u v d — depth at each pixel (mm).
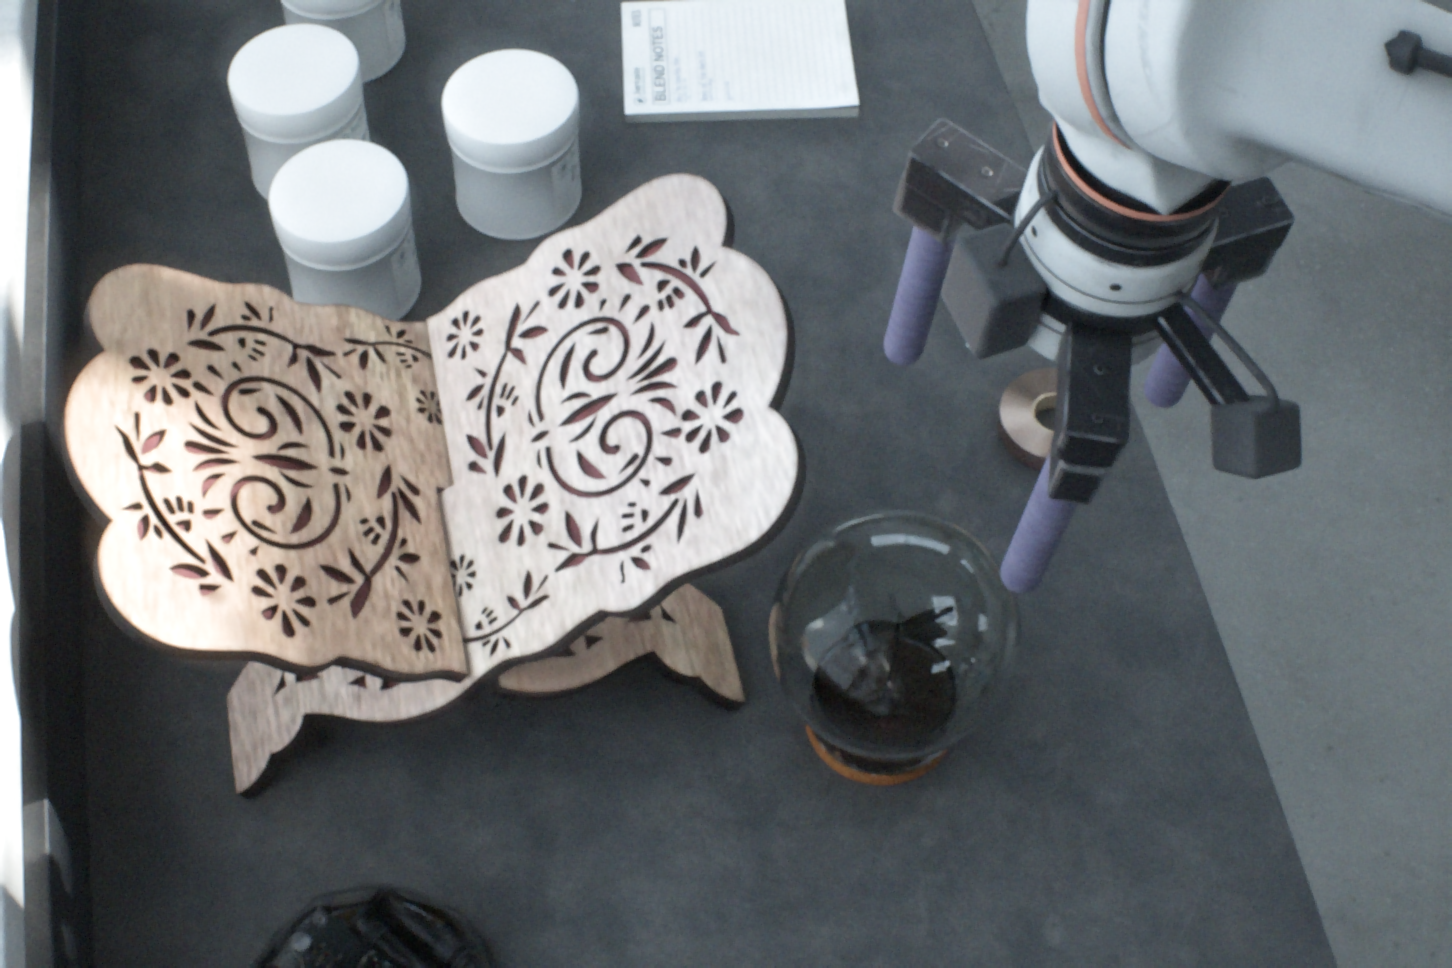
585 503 937
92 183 1223
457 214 1207
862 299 1171
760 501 886
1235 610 2108
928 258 759
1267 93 569
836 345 1151
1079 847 973
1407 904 1911
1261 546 2155
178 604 860
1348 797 1980
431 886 959
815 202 1215
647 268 979
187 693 1018
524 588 936
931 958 939
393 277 1129
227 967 932
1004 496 1092
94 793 984
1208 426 2248
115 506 872
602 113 1257
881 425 1119
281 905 951
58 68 1185
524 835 975
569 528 941
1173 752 1003
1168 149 579
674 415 932
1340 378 2290
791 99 1254
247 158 1235
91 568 1060
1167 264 658
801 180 1225
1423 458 2225
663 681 1025
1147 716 1015
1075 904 955
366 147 1123
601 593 910
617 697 1020
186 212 1209
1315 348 2315
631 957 939
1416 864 1936
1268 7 562
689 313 952
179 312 961
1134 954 940
